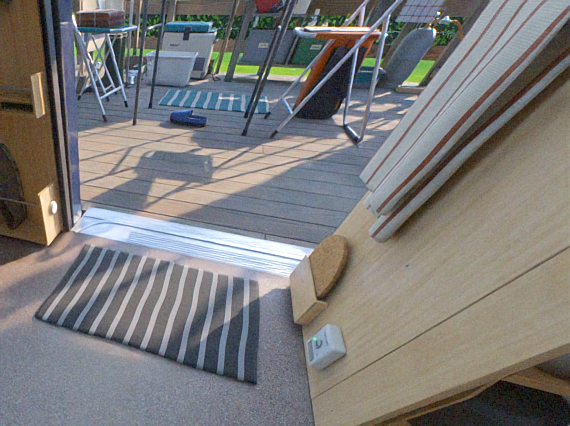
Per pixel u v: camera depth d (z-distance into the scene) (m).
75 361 0.686
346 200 1.203
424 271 0.433
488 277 0.343
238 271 0.903
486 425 0.432
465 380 0.336
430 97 0.456
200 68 2.793
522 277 0.311
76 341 0.726
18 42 0.664
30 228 1.038
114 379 0.654
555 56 0.323
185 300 0.814
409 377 0.407
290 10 1.327
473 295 0.354
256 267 0.915
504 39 0.357
